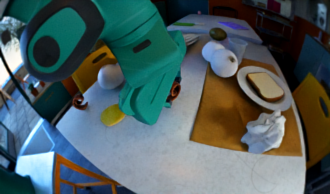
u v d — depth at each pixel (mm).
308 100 297
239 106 266
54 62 85
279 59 1751
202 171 183
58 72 93
